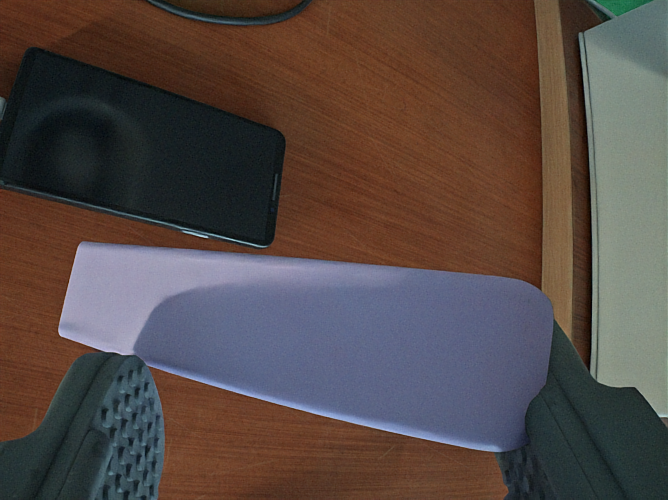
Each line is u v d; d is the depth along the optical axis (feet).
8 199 0.722
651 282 1.289
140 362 0.302
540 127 1.630
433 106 1.320
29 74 0.734
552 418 0.207
